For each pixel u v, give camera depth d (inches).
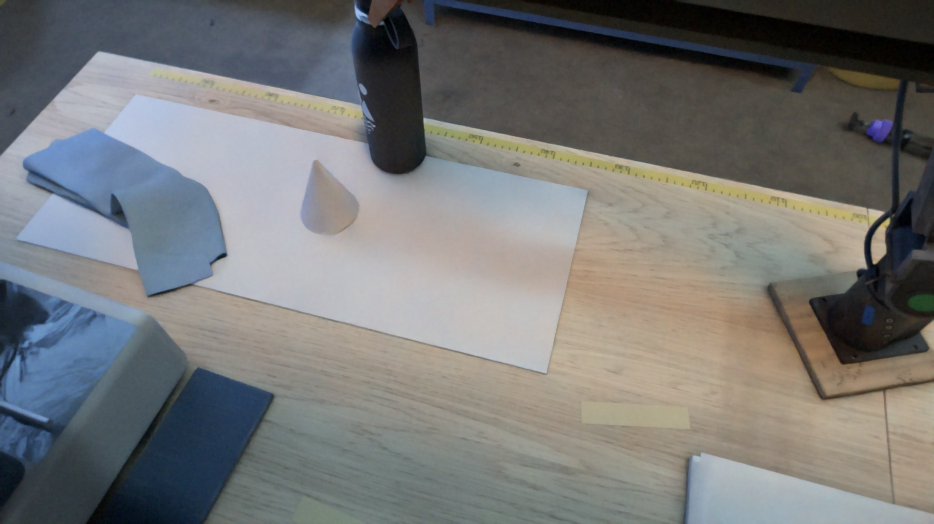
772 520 22.79
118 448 22.68
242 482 23.73
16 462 18.63
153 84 35.65
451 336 27.15
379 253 29.47
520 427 25.05
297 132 33.68
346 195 29.89
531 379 26.18
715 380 26.28
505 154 33.11
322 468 24.06
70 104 34.67
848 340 26.34
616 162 32.91
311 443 24.58
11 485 18.45
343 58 88.41
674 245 30.04
